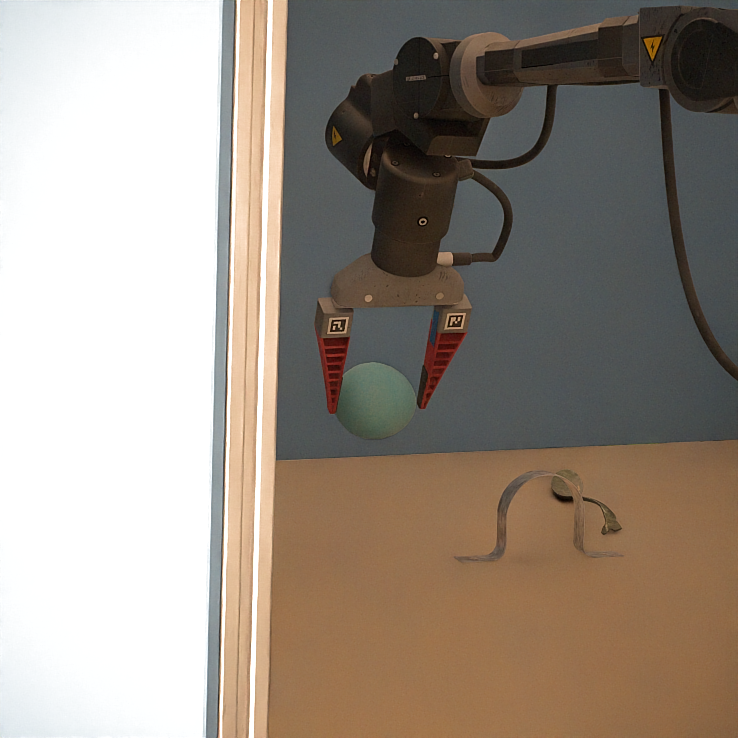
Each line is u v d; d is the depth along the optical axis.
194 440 0.680
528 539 1.498
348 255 1.846
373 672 1.099
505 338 1.936
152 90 0.713
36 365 0.866
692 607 1.287
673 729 1.008
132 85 0.734
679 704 1.055
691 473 1.844
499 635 1.194
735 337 2.064
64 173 0.819
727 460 1.933
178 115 0.688
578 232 1.959
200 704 0.680
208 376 0.665
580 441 1.991
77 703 0.818
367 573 1.358
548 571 1.384
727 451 1.993
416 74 1.262
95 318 0.783
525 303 1.941
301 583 1.320
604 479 1.792
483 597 1.296
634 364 2.010
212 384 0.663
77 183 0.802
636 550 1.469
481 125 1.287
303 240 1.823
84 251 0.795
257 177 0.666
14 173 0.893
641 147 1.981
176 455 0.697
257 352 0.672
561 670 1.117
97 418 0.784
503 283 1.927
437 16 1.858
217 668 0.677
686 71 1.047
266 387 0.672
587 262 1.969
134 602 0.745
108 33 0.760
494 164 1.319
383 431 1.422
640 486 1.760
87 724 0.805
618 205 1.977
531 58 1.181
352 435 1.871
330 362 1.383
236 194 0.659
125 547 0.754
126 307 0.746
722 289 2.049
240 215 0.660
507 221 1.348
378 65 1.836
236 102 0.655
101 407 0.778
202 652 0.677
